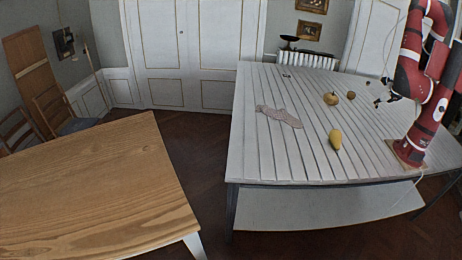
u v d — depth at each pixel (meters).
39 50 1.070
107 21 1.772
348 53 1.732
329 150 0.684
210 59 2.017
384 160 0.619
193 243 0.490
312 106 0.982
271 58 1.932
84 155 0.570
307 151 0.681
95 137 0.661
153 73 2.177
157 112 2.443
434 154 0.614
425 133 0.497
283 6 1.580
